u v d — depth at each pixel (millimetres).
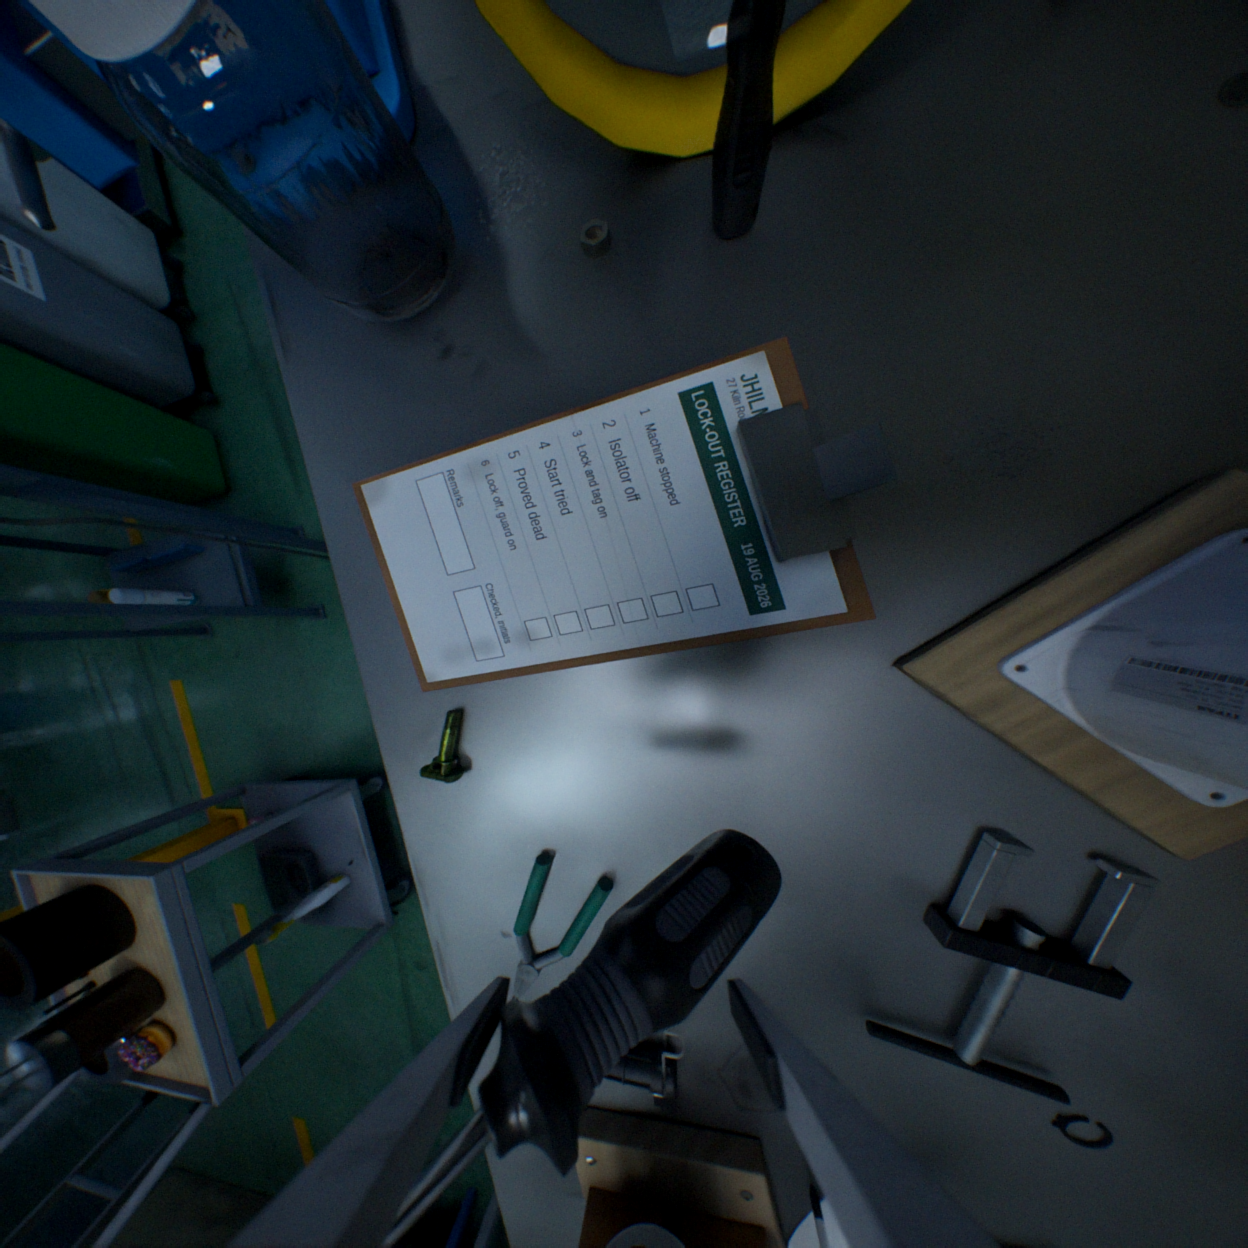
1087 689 160
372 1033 1541
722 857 121
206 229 1368
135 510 824
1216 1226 190
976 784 196
